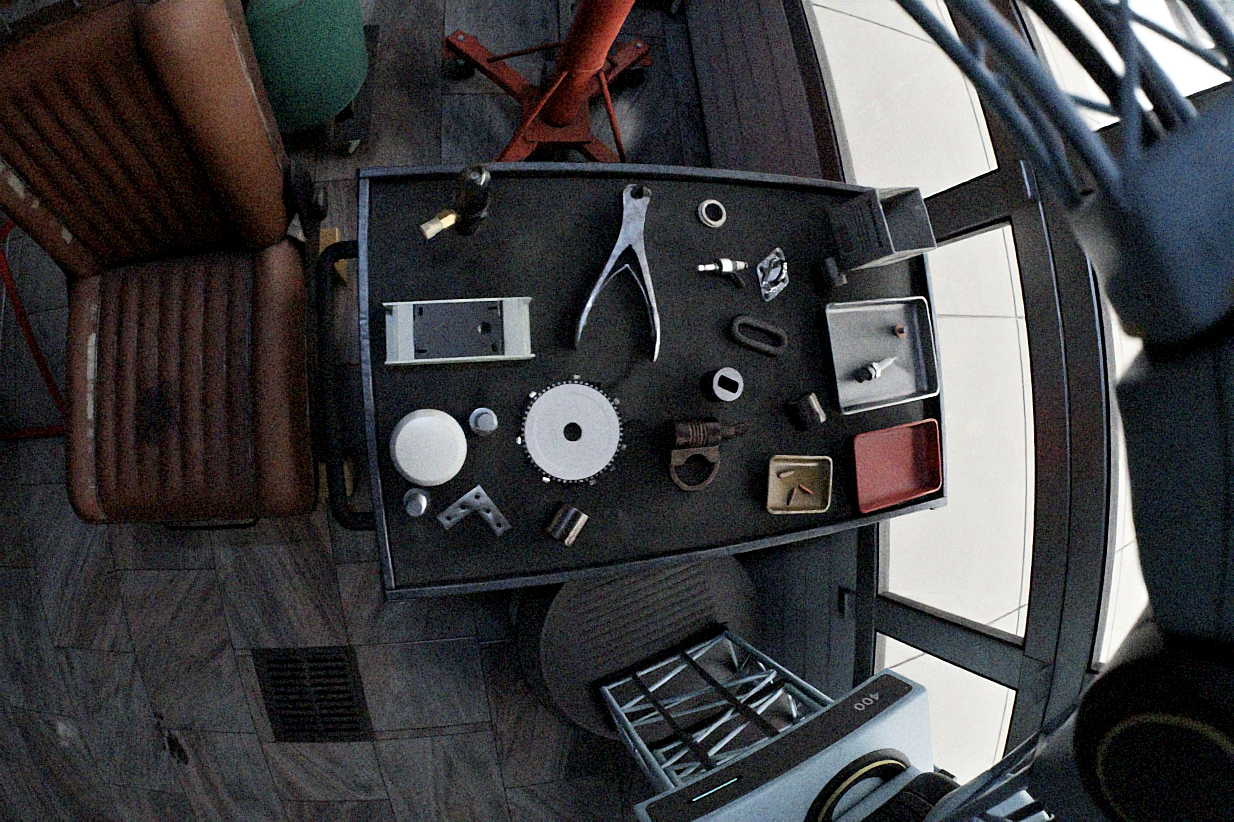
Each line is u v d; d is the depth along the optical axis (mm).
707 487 727
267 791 1284
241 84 595
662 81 1646
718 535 730
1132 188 87
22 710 1040
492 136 1511
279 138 800
